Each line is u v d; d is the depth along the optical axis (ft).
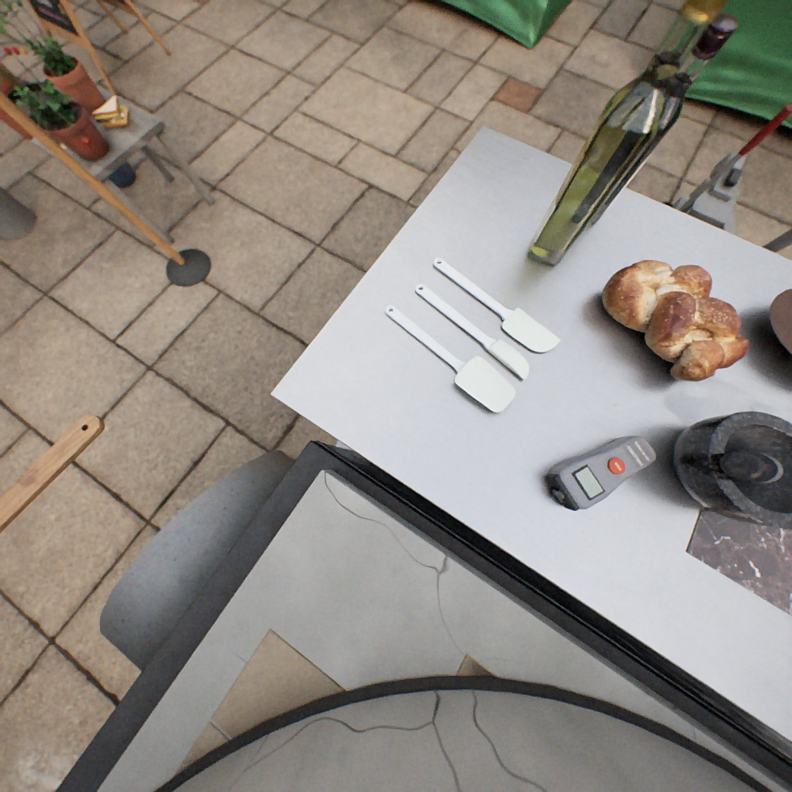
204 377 4.841
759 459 0.861
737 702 1.045
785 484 1.085
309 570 1.166
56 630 3.914
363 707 0.992
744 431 1.137
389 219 5.667
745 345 1.216
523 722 0.902
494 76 6.714
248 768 0.883
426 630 1.112
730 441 1.177
